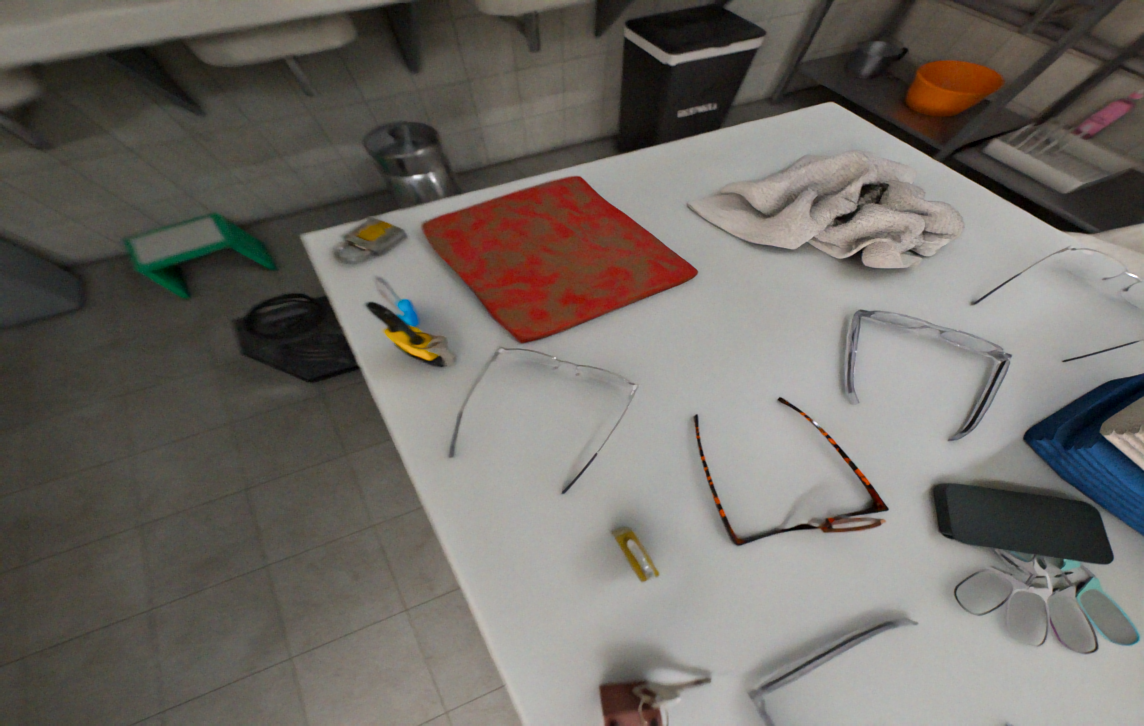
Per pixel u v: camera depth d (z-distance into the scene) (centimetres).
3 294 127.7
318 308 104.1
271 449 118.0
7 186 122.5
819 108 55.6
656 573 25.2
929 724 24.2
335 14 89.3
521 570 28.4
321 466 115.5
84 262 153.5
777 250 42.9
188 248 132.2
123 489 112.8
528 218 43.6
